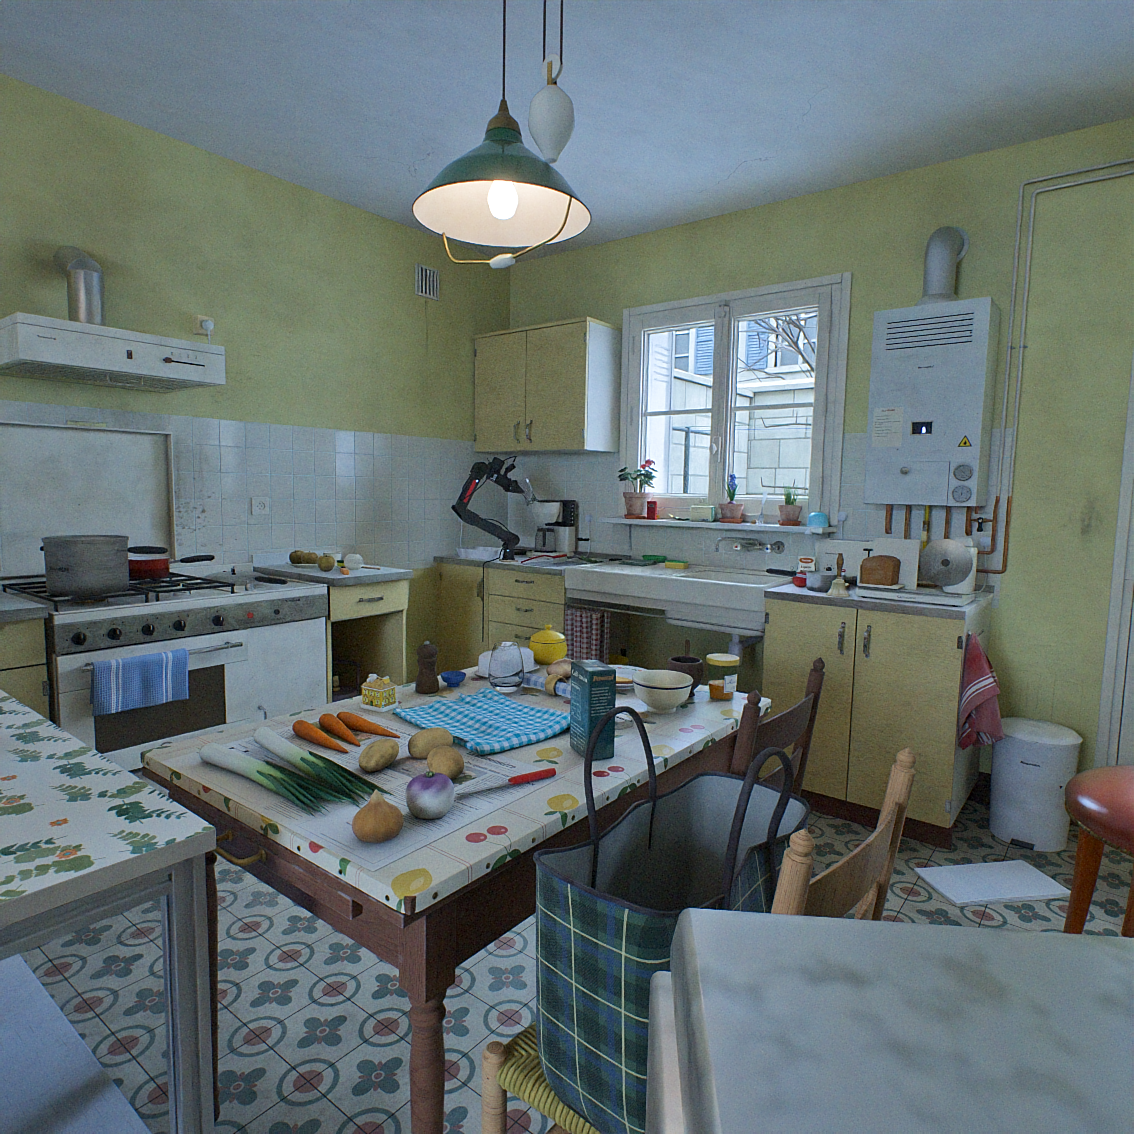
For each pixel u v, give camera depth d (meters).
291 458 3.276
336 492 3.473
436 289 3.848
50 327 2.131
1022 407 2.766
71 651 2.121
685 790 1.194
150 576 2.602
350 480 3.530
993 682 2.400
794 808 1.116
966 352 2.659
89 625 2.153
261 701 2.623
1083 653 2.702
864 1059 0.338
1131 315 2.549
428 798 1.043
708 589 2.969
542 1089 0.958
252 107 2.551
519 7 1.996
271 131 2.722
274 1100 1.463
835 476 3.198
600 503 4.006
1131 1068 0.336
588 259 3.943
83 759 1.157
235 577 2.774
